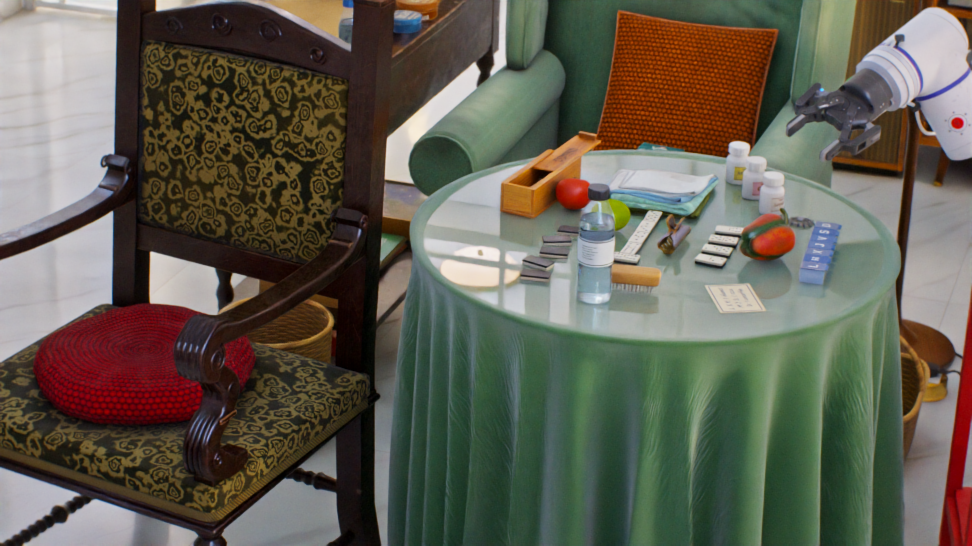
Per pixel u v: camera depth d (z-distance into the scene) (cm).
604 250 332.7
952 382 475.9
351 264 361.1
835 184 585.8
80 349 360.5
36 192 567.9
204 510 334.6
